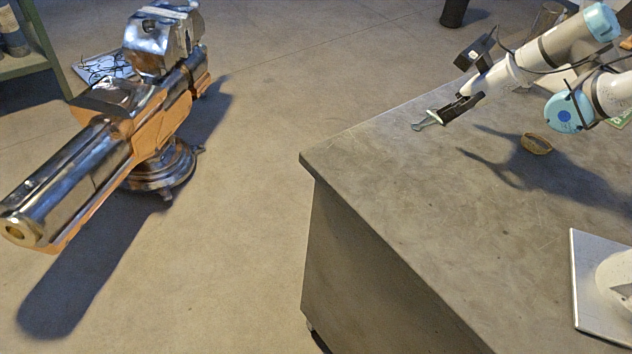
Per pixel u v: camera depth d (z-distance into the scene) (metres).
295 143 1.960
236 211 1.669
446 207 0.762
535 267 0.689
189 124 1.996
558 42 0.670
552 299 0.651
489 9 3.078
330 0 2.988
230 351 1.303
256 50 2.475
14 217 1.117
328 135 2.015
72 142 1.304
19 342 1.276
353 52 2.539
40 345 1.274
